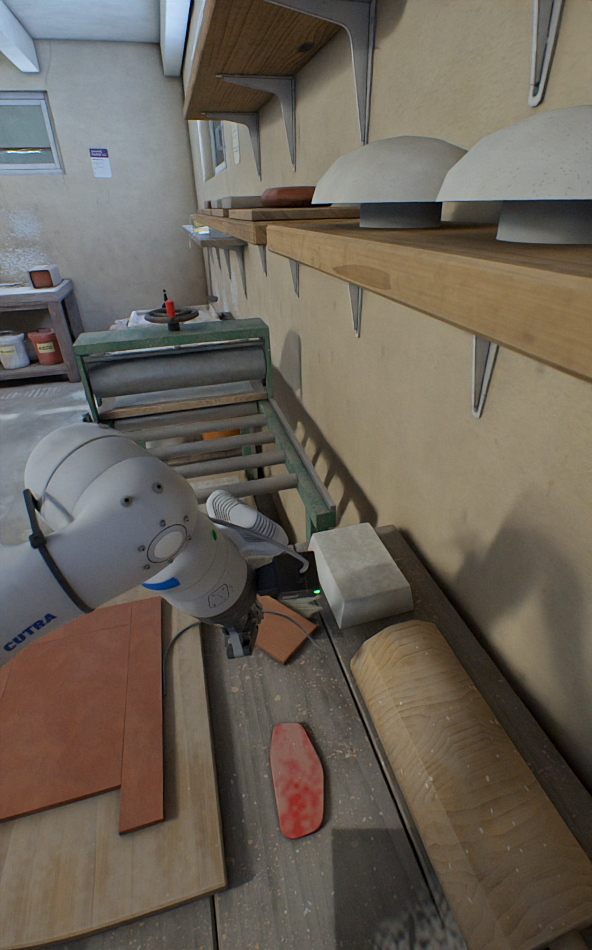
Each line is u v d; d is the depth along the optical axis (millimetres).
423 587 660
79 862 372
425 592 652
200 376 1211
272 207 692
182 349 1198
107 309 4366
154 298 4438
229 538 390
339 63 741
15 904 347
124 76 3550
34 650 548
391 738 449
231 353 1225
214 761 444
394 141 354
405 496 763
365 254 258
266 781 439
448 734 416
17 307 3526
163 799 408
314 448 1316
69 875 364
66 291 3872
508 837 346
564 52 344
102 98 3579
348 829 403
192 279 4451
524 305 146
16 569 197
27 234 3883
